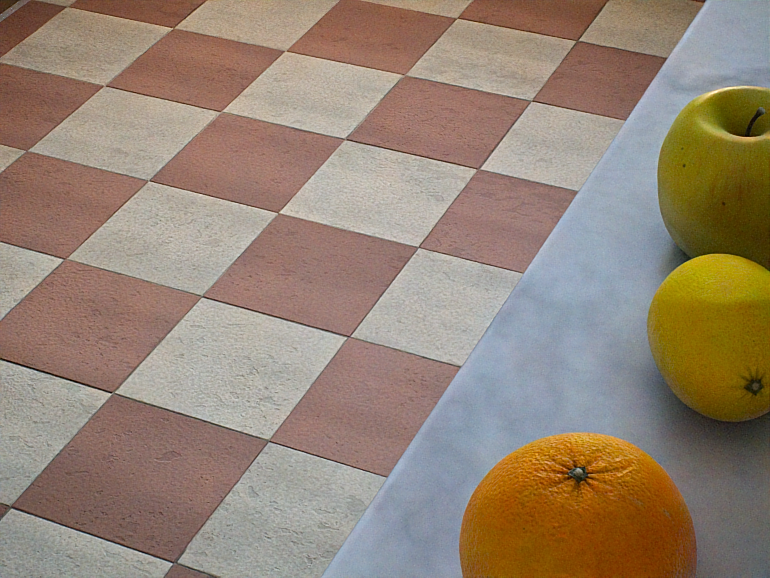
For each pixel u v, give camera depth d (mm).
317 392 1839
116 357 1900
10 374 1881
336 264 2039
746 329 593
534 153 2237
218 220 2126
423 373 1861
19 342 1929
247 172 2219
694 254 701
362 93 2385
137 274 2034
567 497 500
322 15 2592
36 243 2096
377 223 2110
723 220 677
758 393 595
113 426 1802
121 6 2638
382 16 2582
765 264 692
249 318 1954
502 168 2208
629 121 816
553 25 2540
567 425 631
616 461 511
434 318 1943
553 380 653
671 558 502
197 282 2016
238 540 1654
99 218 2139
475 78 2411
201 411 1818
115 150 2276
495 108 2339
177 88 2413
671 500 509
